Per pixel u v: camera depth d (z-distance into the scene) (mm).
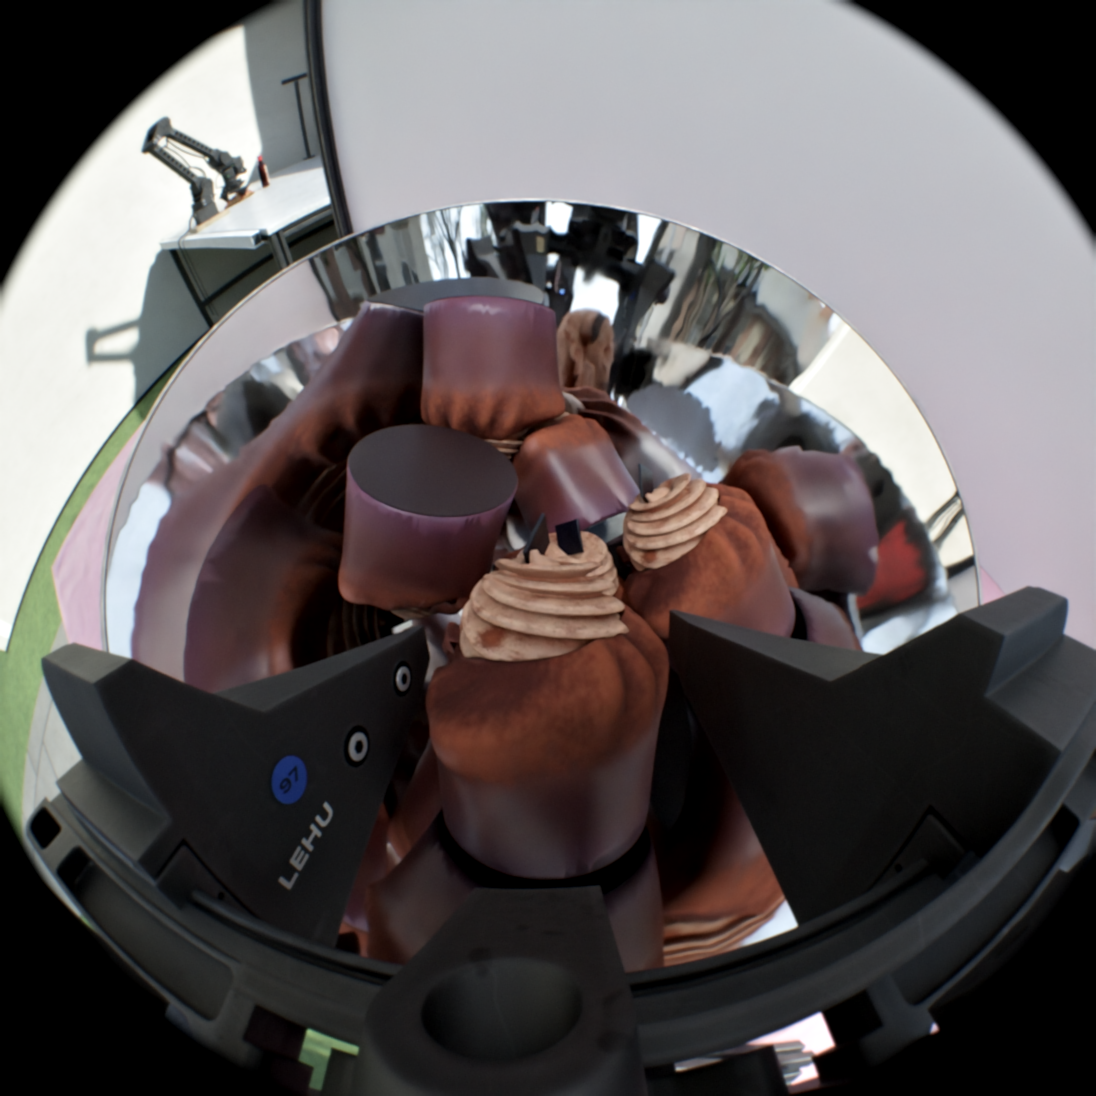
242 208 710
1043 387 137
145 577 77
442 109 225
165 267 936
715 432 229
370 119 243
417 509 126
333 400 179
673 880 81
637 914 70
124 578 67
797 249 231
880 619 123
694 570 133
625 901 76
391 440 153
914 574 116
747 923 57
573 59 149
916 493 123
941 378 226
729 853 85
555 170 269
